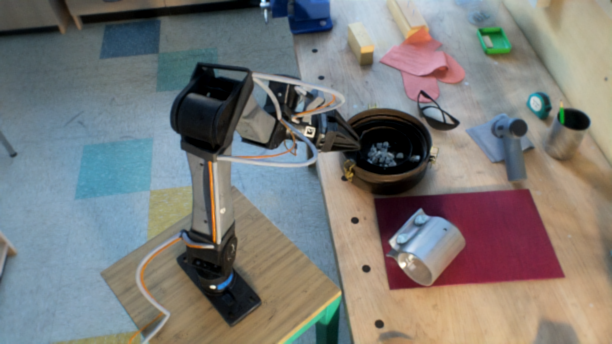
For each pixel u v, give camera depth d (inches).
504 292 40.75
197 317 38.50
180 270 40.97
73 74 104.36
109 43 110.51
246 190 85.28
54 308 72.83
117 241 79.55
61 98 99.98
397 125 50.25
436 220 41.26
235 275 39.87
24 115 97.22
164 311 37.85
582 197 46.35
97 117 96.54
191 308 38.95
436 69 56.82
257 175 87.22
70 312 72.41
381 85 56.09
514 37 60.93
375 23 63.11
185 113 29.70
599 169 48.32
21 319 71.88
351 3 65.85
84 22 114.68
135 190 85.66
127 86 101.82
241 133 38.12
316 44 60.74
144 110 97.49
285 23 113.89
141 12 114.79
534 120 52.42
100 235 80.28
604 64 47.89
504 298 40.44
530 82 55.99
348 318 39.94
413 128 49.23
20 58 107.86
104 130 94.41
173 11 115.71
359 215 45.55
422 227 41.38
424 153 47.73
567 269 41.91
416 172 45.45
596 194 46.53
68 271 76.45
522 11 61.23
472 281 41.23
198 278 39.76
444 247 39.72
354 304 40.34
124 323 71.27
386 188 45.90
